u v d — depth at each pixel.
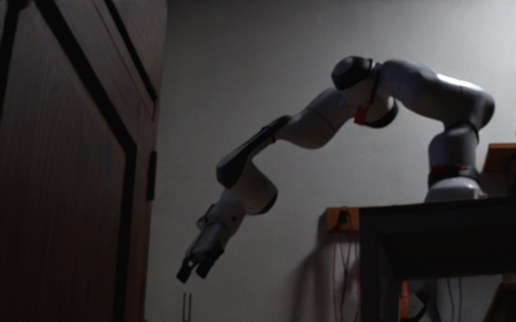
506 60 3.033
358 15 3.177
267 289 2.815
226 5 3.263
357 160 2.953
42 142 0.709
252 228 2.904
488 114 2.148
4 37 0.650
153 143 1.073
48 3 0.735
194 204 2.962
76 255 0.784
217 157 3.021
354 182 2.924
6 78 0.640
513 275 2.440
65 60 0.787
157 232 2.939
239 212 2.443
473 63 3.044
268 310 2.787
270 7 3.236
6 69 0.642
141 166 1.009
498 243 2.046
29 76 0.684
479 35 3.085
